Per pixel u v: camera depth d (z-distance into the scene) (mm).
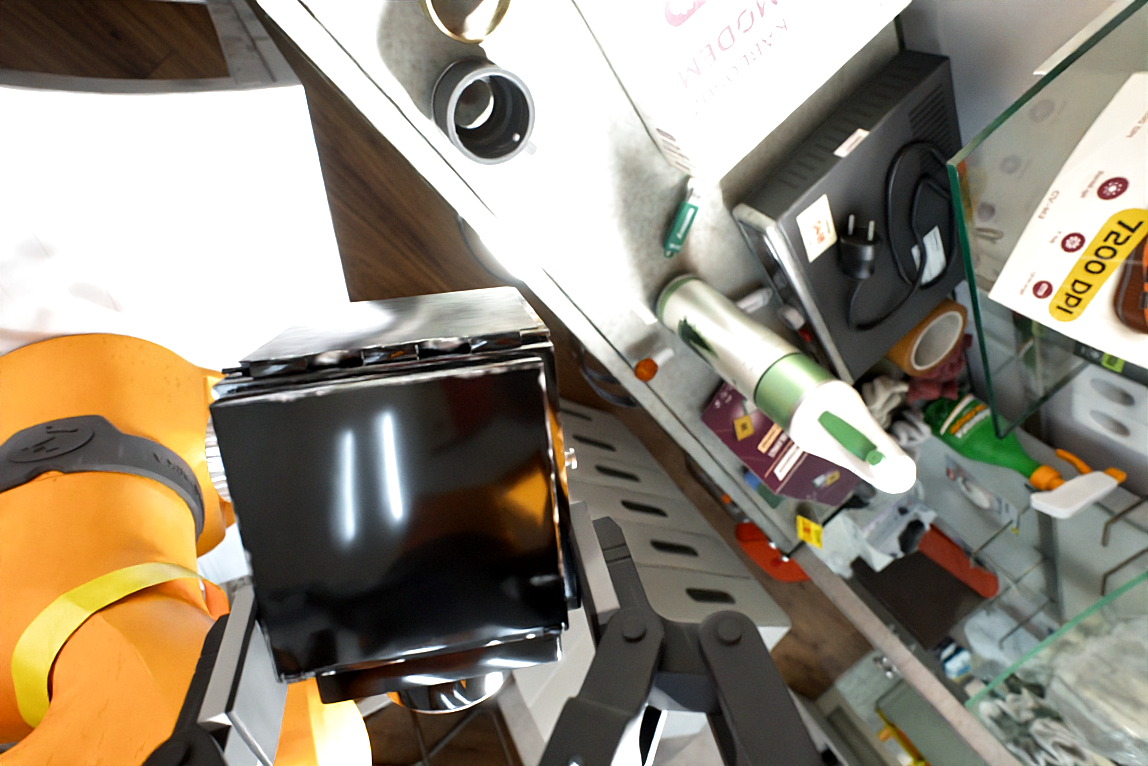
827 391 477
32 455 387
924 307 738
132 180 437
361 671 168
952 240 686
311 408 128
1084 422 832
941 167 620
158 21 1120
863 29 485
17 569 331
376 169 1403
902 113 559
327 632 141
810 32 465
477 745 2962
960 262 722
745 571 1659
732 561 1667
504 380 133
